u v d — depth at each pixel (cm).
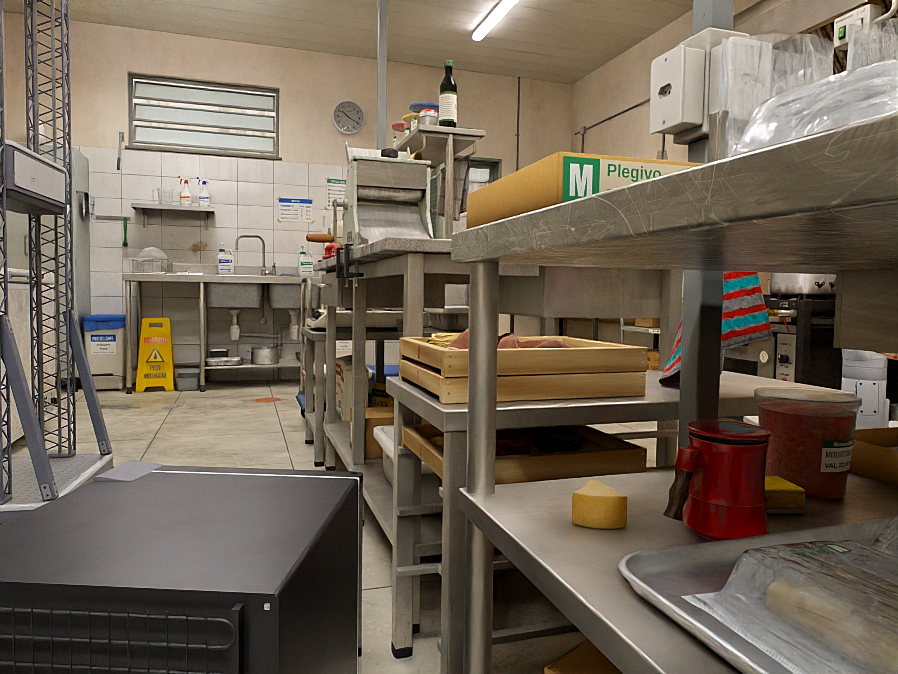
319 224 566.6
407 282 140.7
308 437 325.2
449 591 100.3
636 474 92.4
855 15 242.3
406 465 133.6
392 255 152.8
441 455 108.2
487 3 462.1
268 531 85.9
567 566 60.7
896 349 82.0
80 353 224.8
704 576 58.7
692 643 47.5
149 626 69.3
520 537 67.8
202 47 530.5
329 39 532.0
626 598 54.4
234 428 359.9
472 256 76.1
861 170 28.3
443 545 102.6
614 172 59.3
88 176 508.1
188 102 532.5
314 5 469.4
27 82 215.4
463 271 145.1
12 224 455.9
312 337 278.7
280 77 550.6
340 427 267.7
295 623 74.5
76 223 470.9
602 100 582.9
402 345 128.5
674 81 96.6
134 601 69.2
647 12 472.9
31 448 176.3
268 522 89.2
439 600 161.3
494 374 81.6
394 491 135.5
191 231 534.8
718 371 102.1
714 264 78.2
